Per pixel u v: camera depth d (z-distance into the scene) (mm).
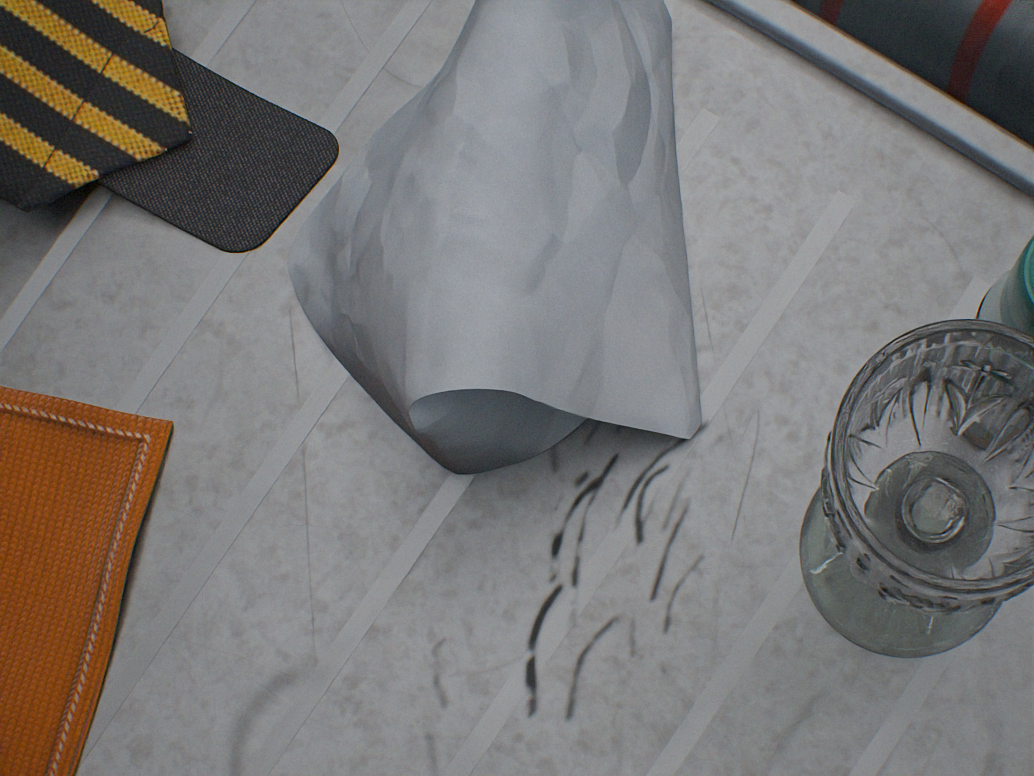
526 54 519
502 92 515
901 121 577
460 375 493
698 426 561
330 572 567
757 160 579
